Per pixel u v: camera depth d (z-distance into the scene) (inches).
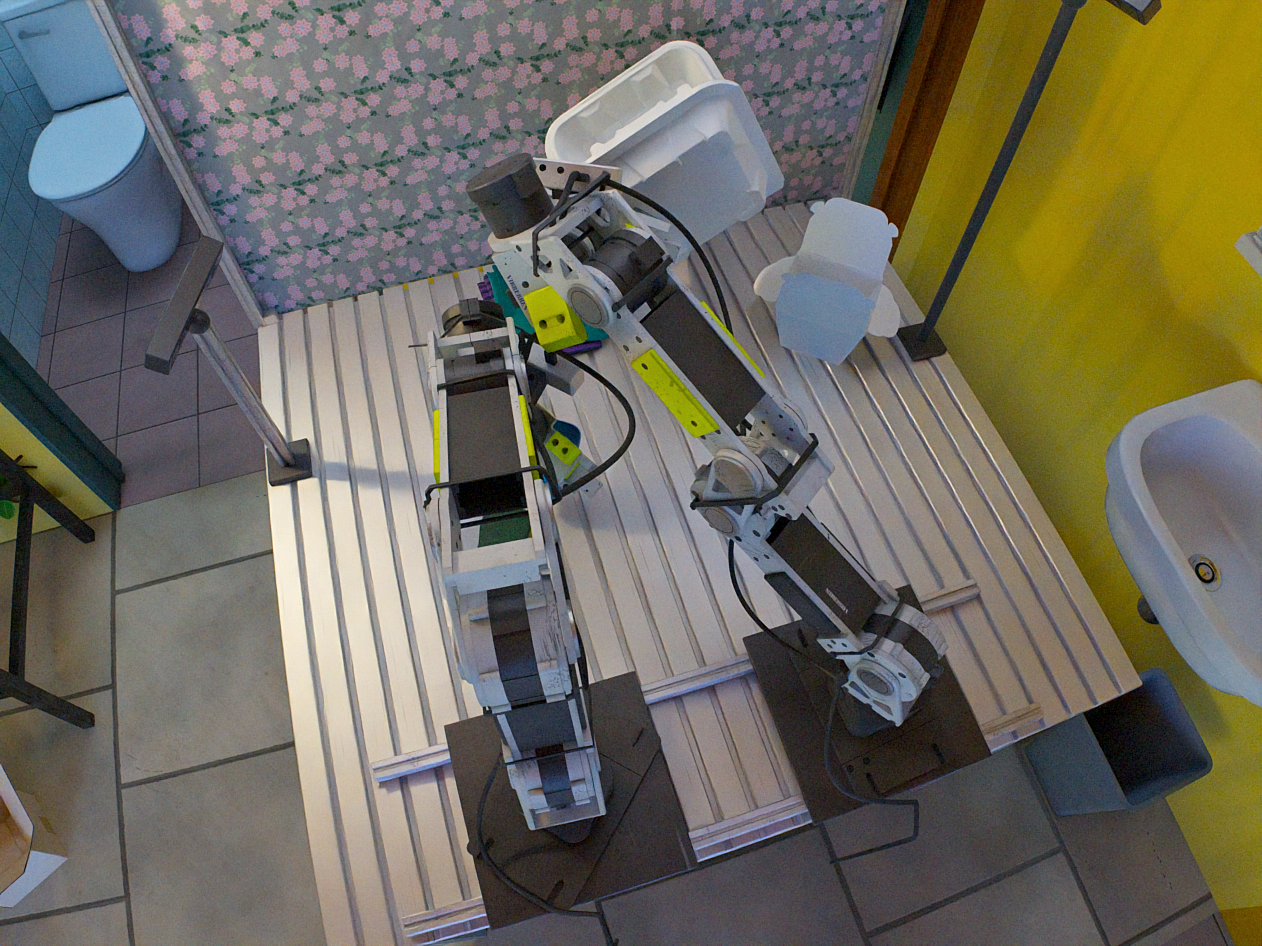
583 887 31.18
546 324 27.12
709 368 25.31
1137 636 65.20
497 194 24.49
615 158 31.80
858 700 32.46
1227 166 45.38
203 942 57.67
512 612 20.22
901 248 82.70
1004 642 38.00
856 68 45.25
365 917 31.11
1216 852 59.42
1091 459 66.19
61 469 69.77
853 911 60.77
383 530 40.38
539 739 26.11
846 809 32.95
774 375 46.26
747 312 48.40
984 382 78.89
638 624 38.17
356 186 41.95
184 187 37.51
